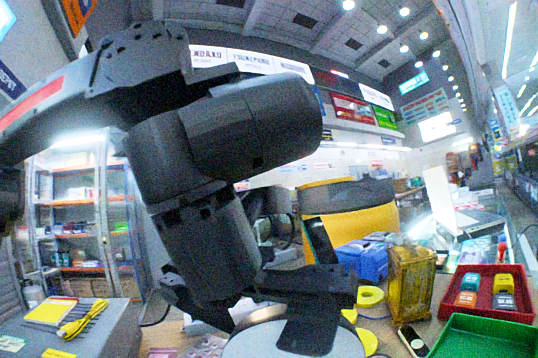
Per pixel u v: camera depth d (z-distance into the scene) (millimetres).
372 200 1153
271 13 5894
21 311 459
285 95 88
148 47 75
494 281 99
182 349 232
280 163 107
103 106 91
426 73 7261
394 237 446
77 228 1746
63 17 1173
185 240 85
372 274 351
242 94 86
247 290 110
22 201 105
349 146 7419
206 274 88
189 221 84
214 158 84
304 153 109
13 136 64
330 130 7318
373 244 422
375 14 5261
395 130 10035
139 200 2316
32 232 825
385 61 8691
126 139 79
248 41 6746
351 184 1355
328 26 6409
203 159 82
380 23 5585
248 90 87
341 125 7250
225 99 83
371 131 8220
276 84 90
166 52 76
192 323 284
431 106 7589
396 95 9914
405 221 2933
